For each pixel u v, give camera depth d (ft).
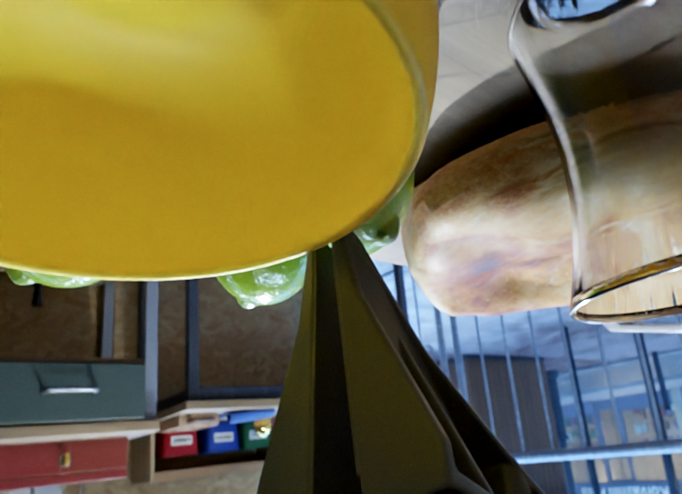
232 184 0.540
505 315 17.204
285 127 0.520
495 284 1.115
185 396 4.562
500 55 0.609
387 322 0.486
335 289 0.514
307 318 0.473
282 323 7.267
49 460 3.998
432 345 20.980
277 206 0.519
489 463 0.493
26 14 0.439
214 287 6.738
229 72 0.516
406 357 0.472
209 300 6.645
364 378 0.394
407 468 0.335
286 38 0.483
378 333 0.405
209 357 6.444
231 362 6.617
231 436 5.725
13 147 0.465
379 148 0.430
